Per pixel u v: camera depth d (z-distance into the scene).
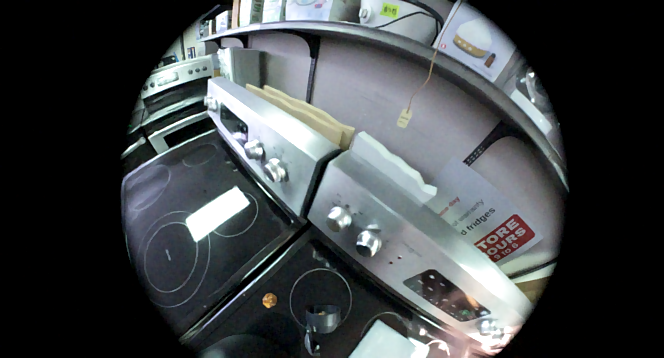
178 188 0.327
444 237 0.194
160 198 0.278
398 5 0.192
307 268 0.333
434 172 0.775
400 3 0.185
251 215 0.373
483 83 0.190
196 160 0.415
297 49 0.788
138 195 0.235
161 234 0.229
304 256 0.351
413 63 0.517
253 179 0.451
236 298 0.234
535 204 0.424
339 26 0.277
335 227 0.236
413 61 0.459
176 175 0.348
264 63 1.036
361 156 0.266
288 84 1.041
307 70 0.864
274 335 0.211
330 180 0.242
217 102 0.377
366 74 0.680
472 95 0.408
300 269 0.327
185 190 0.335
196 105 0.696
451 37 0.178
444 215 0.800
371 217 0.227
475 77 0.194
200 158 0.427
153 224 0.228
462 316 0.196
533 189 0.413
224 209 0.354
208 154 0.451
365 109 0.817
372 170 0.243
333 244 0.391
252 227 0.354
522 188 0.460
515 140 0.403
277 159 0.282
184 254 0.237
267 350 0.156
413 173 0.229
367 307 0.305
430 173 0.795
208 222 0.314
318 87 0.906
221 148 0.491
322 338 0.234
